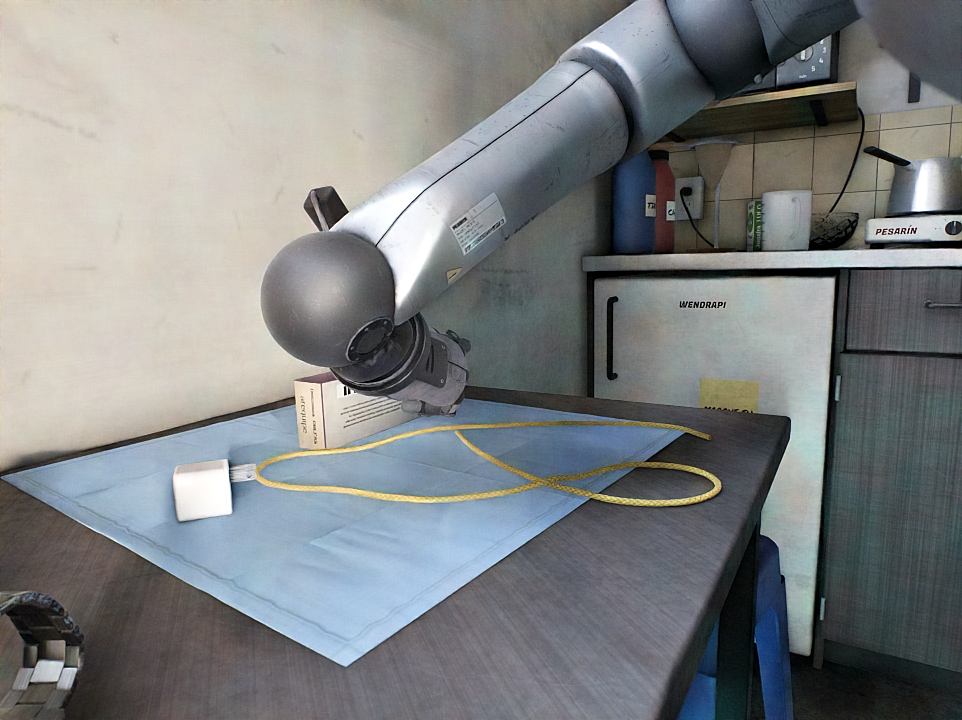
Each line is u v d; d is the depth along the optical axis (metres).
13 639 0.258
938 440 1.147
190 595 0.291
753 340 1.292
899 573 1.212
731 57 0.355
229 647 0.250
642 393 1.434
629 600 0.277
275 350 0.708
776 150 1.692
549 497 0.398
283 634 0.259
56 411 0.515
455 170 0.321
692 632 0.254
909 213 1.289
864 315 1.181
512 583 0.295
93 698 0.221
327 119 0.755
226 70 0.633
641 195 1.455
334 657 0.241
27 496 0.425
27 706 0.201
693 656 0.252
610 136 0.353
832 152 1.624
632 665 0.233
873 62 1.554
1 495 0.428
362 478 0.443
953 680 1.238
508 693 0.220
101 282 0.540
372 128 0.824
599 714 0.208
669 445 0.503
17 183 0.481
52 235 0.505
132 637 0.258
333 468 0.466
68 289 0.518
